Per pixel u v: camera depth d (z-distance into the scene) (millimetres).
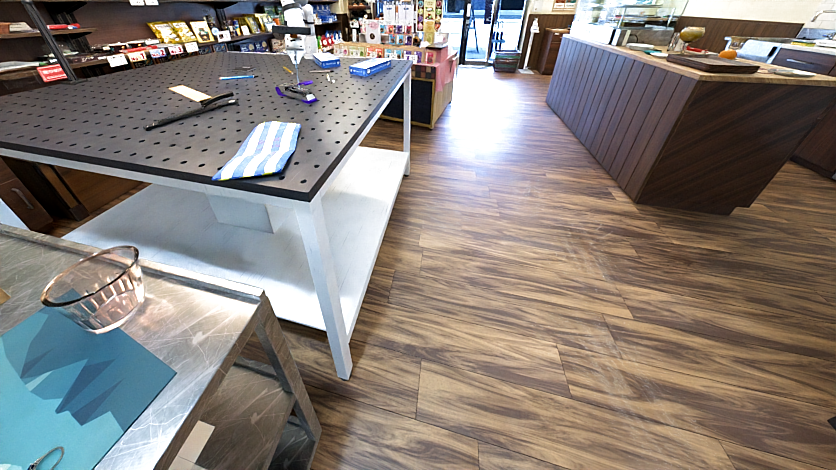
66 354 333
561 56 2842
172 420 282
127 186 1712
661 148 1434
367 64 1252
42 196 1461
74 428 275
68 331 356
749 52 2343
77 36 1631
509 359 914
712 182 1453
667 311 1053
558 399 821
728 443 739
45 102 897
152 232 1159
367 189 1421
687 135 1373
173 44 2017
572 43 2607
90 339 348
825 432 757
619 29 1995
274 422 479
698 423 774
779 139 1289
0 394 299
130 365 323
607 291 1127
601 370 886
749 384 852
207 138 666
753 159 1355
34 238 484
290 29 836
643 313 1047
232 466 434
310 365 900
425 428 767
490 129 2558
